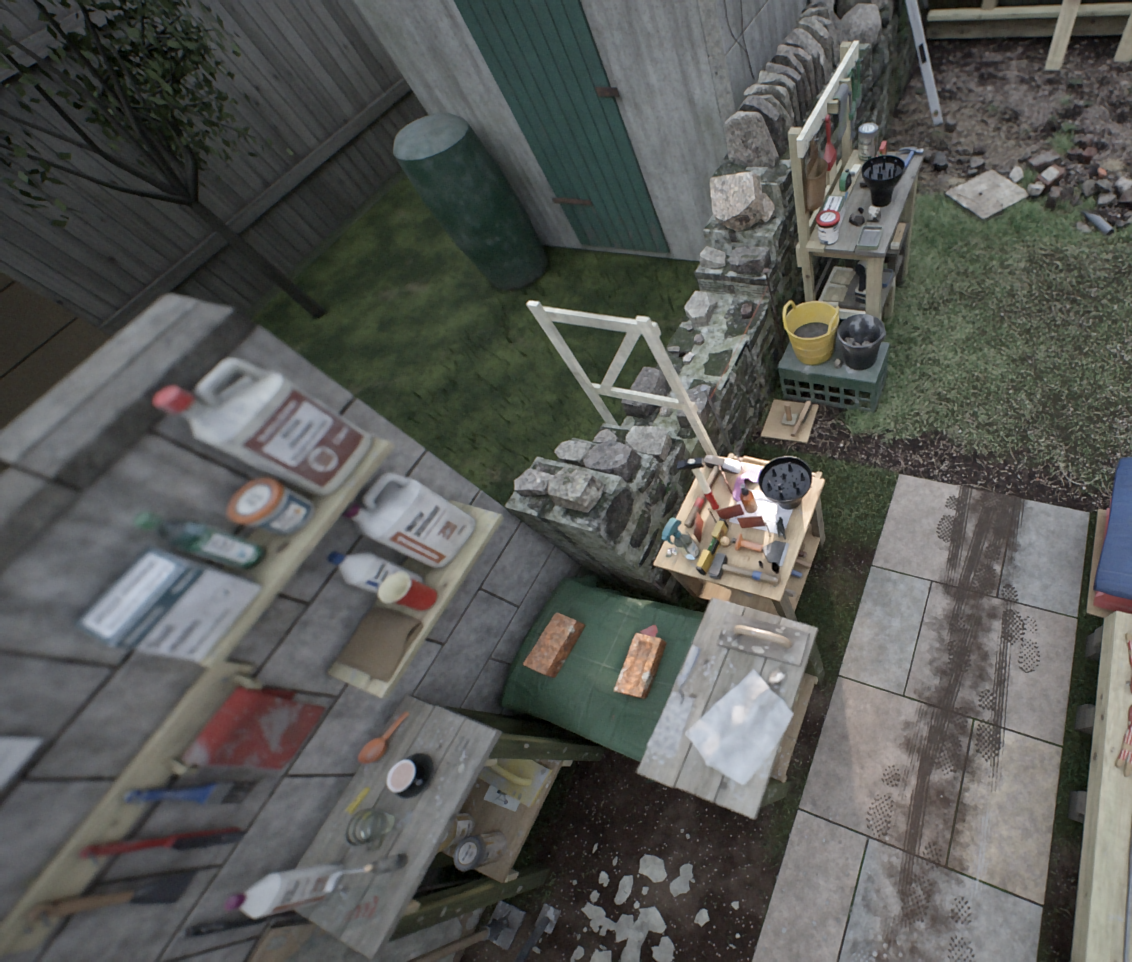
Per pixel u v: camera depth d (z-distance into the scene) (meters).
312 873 1.243
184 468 0.973
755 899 1.790
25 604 0.837
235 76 3.512
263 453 0.980
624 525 1.801
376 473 1.310
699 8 2.224
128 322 3.323
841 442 2.627
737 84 2.504
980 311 2.904
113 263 3.230
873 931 1.705
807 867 1.811
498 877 1.659
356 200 4.345
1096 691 1.943
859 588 2.259
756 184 2.256
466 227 3.163
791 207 2.480
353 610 1.344
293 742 1.209
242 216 3.696
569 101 2.756
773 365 2.770
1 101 2.739
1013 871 1.727
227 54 3.452
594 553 1.946
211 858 1.181
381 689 1.271
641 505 1.891
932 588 2.210
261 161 3.739
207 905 1.198
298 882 1.207
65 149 2.960
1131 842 1.492
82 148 3.013
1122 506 1.869
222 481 1.030
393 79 4.374
